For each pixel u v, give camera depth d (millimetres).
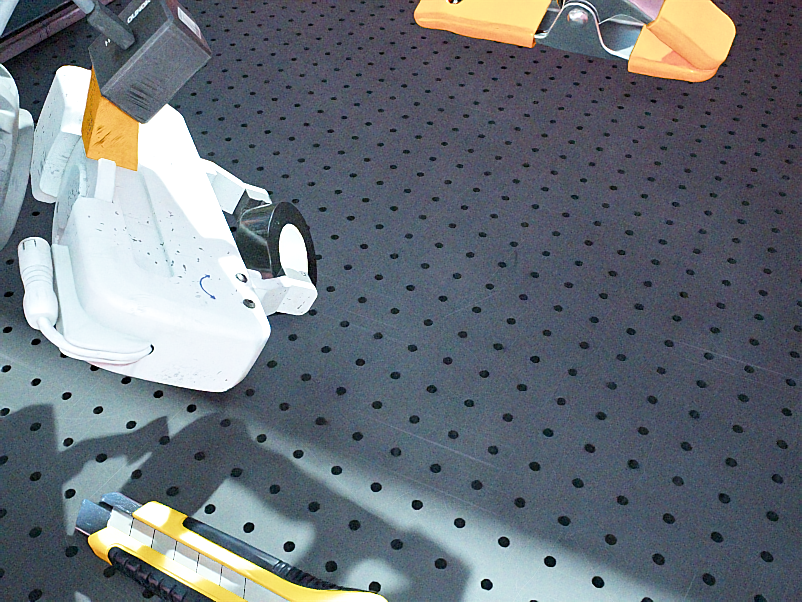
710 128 670
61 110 350
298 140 655
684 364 474
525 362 475
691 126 672
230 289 314
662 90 717
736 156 639
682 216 580
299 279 372
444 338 490
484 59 761
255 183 610
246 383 463
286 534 392
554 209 587
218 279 316
